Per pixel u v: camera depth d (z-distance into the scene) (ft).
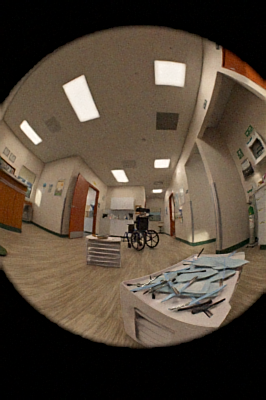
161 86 4.069
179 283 0.612
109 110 5.767
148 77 3.513
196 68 2.222
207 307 0.183
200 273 0.676
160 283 0.629
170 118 6.424
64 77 2.169
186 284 0.538
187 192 8.871
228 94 3.027
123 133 7.999
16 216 2.642
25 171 7.099
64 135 7.174
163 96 4.768
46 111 4.055
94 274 2.389
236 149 4.625
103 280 2.121
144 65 2.689
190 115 5.886
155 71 3.056
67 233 7.715
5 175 1.851
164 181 17.056
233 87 2.199
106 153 10.451
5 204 1.786
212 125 6.232
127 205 16.549
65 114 5.147
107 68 2.661
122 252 6.040
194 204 8.071
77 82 3.006
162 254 5.588
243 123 3.178
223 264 0.661
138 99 5.084
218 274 0.547
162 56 1.945
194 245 6.740
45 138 6.704
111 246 4.207
